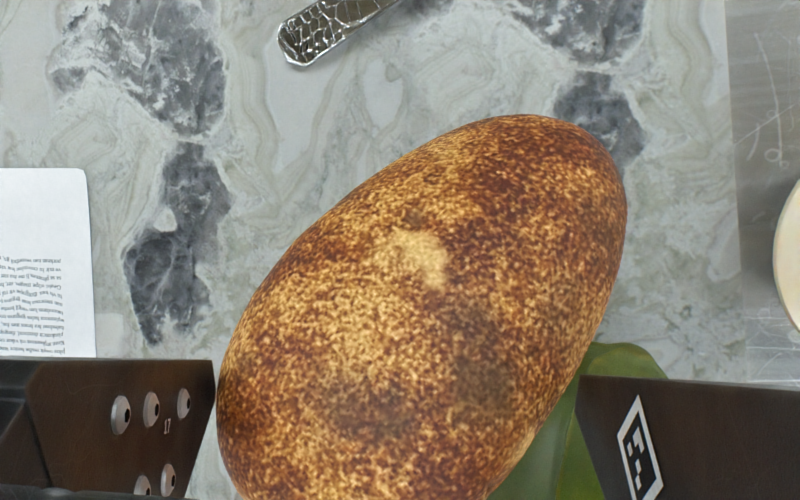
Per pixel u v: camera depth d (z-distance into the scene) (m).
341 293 0.156
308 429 0.148
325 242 0.167
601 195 0.161
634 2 0.297
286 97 0.340
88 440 0.101
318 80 0.336
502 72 0.313
